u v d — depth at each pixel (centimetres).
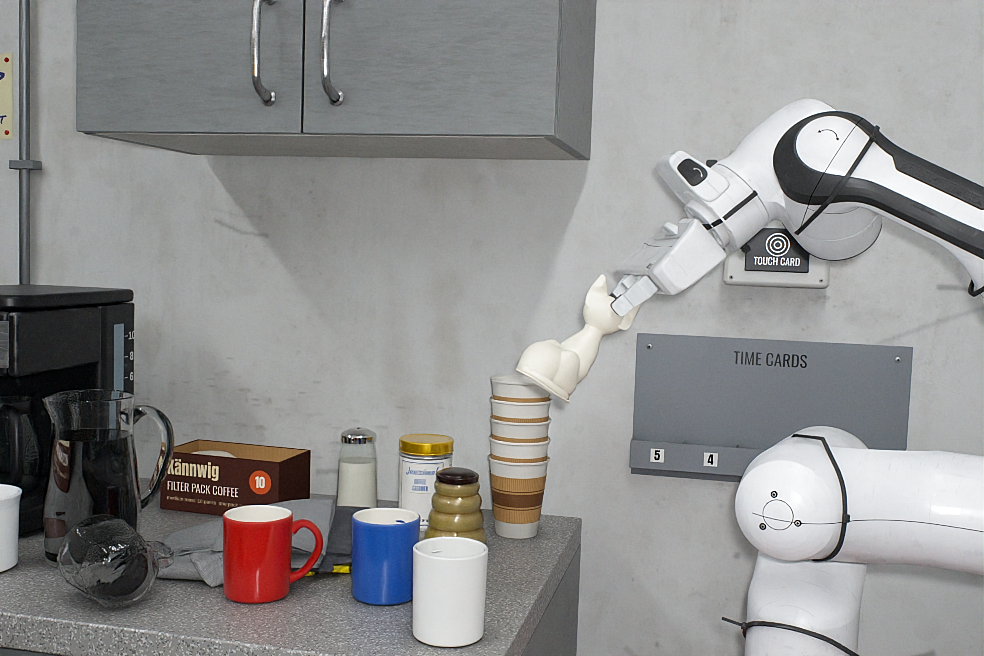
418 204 164.6
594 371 160.1
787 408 153.7
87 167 177.5
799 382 153.0
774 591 102.8
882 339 150.2
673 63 154.2
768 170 109.6
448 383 165.6
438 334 165.4
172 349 176.2
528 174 160.3
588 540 162.2
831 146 97.6
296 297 170.4
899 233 148.7
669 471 158.3
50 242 180.1
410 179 164.6
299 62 131.1
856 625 101.5
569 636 152.1
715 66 152.9
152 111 136.2
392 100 128.7
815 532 92.0
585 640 163.4
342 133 130.5
